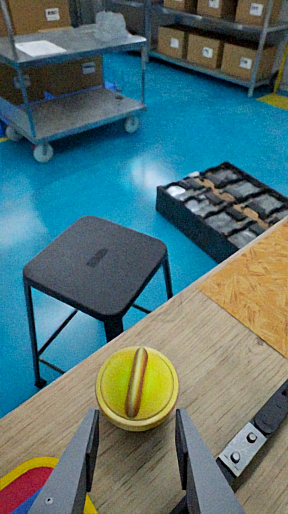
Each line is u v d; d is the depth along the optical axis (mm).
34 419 225
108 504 193
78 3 4729
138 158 2281
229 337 275
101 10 4881
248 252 347
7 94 2426
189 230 1660
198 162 2263
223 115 2866
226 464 194
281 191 2033
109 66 3819
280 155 2368
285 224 383
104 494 196
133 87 3323
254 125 2732
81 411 229
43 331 1284
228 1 3140
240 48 3127
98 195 1951
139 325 281
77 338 1267
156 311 292
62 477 133
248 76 3199
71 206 1868
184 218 1655
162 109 2927
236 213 1612
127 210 1854
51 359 1202
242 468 193
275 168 2233
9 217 1783
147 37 3777
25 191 1963
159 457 210
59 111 2331
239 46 3125
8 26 1626
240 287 313
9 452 210
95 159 2257
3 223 1746
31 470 200
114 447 214
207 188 1751
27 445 213
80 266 782
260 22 2920
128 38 2159
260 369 255
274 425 210
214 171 1913
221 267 332
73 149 2352
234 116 2856
